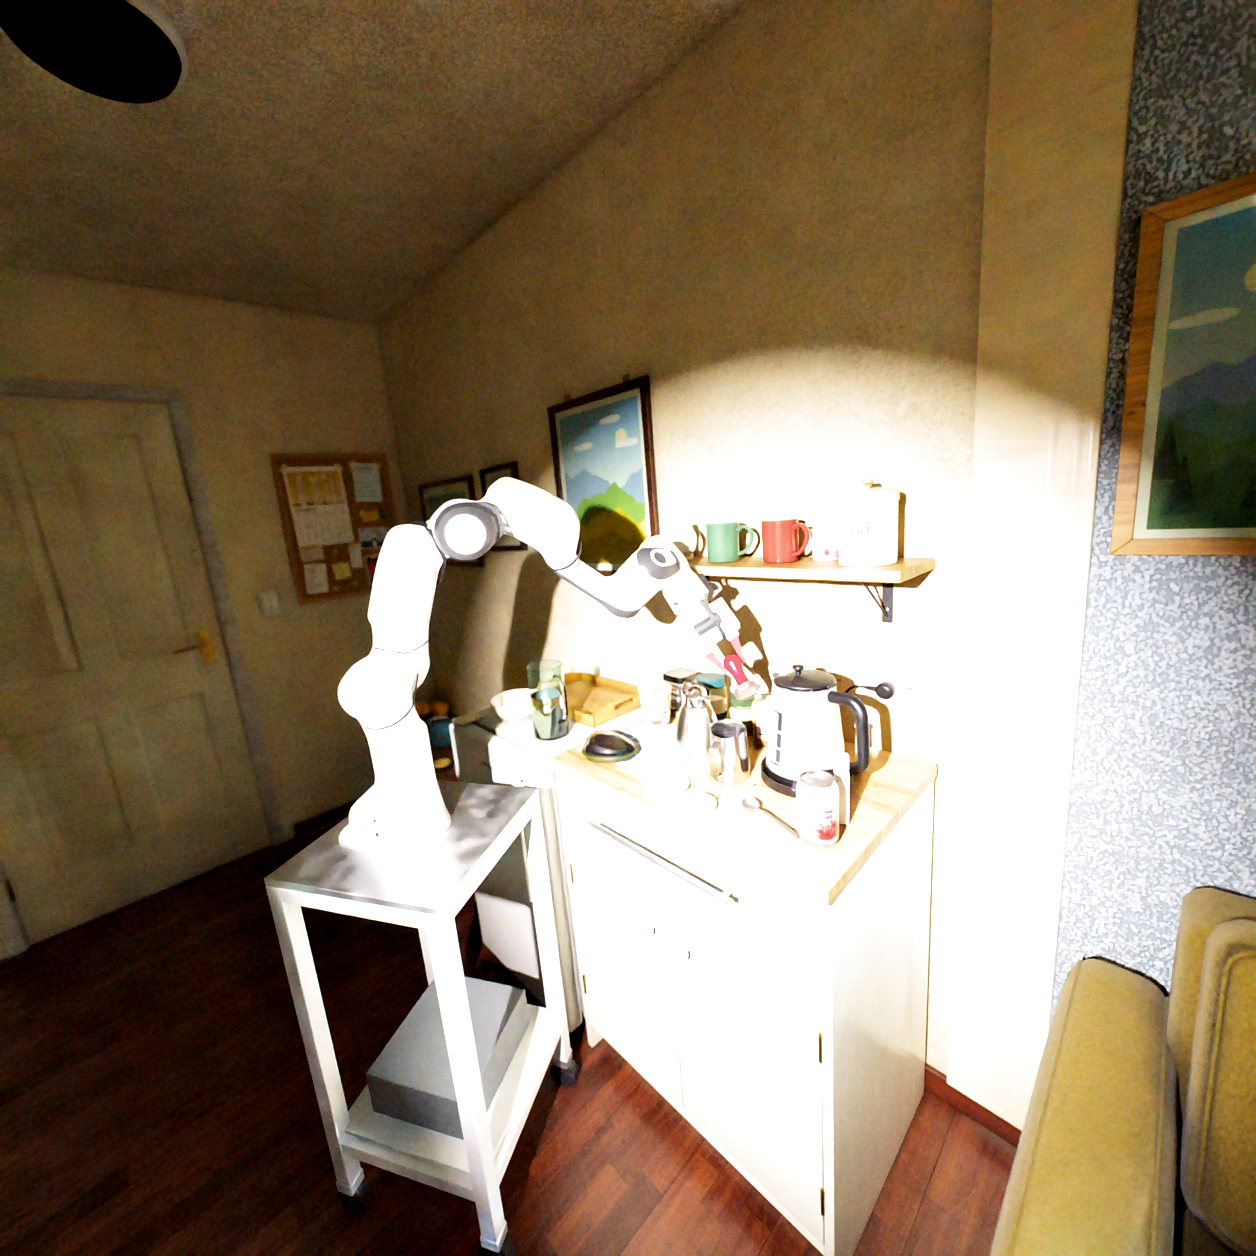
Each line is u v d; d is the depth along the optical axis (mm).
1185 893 888
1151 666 865
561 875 1387
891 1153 1140
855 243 1057
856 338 1090
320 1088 1079
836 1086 890
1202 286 747
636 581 1125
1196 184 737
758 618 1391
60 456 1975
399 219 1779
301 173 1511
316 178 1538
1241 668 794
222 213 1662
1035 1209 625
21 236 1689
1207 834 855
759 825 962
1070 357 848
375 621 980
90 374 2007
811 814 869
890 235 1012
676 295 1380
